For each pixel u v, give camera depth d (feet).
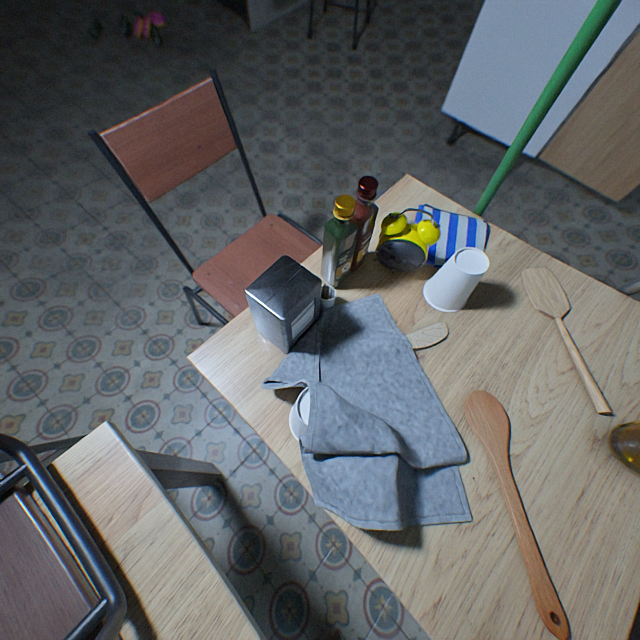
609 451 1.862
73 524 1.541
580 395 1.987
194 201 5.828
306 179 6.169
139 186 2.748
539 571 1.596
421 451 1.753
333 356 1.962
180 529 1.634
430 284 2.198
